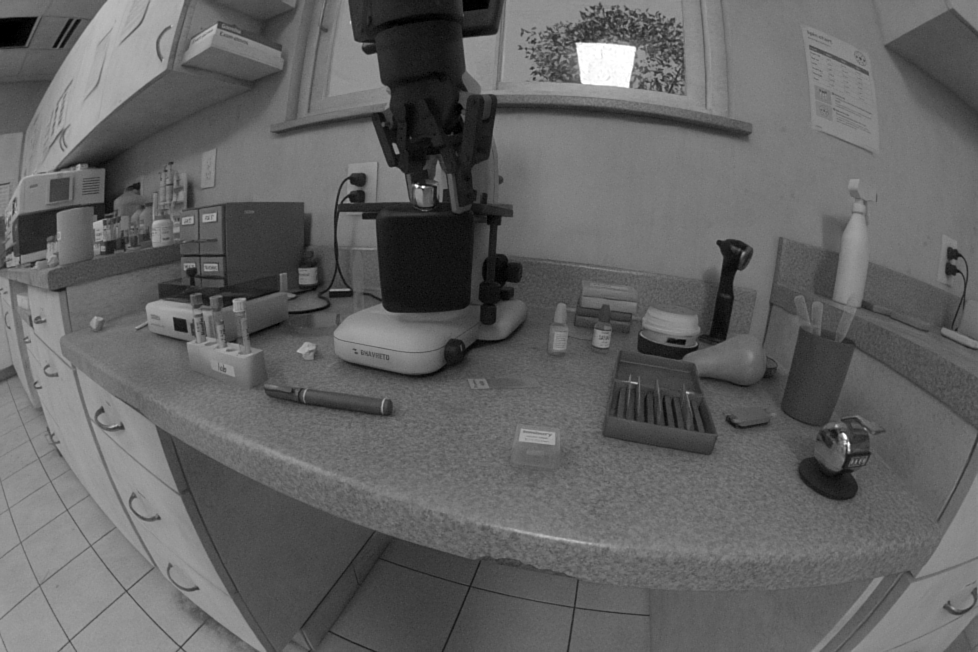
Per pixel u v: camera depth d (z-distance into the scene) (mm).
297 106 865
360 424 309
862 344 356
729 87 599
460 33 252
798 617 277
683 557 188
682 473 263
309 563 691
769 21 486
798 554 170
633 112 634
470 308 513
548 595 928
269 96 829
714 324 614
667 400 355
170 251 695
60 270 408
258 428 281
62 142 783
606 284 693
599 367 478
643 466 273
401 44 235
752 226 648
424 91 276
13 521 496
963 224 421
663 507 226
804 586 171
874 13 344
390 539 1083
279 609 579
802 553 169
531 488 247
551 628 818
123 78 582
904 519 161
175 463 386
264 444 261
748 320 683
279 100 826
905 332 311
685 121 617
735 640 391
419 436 300
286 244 815
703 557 185
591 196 723
